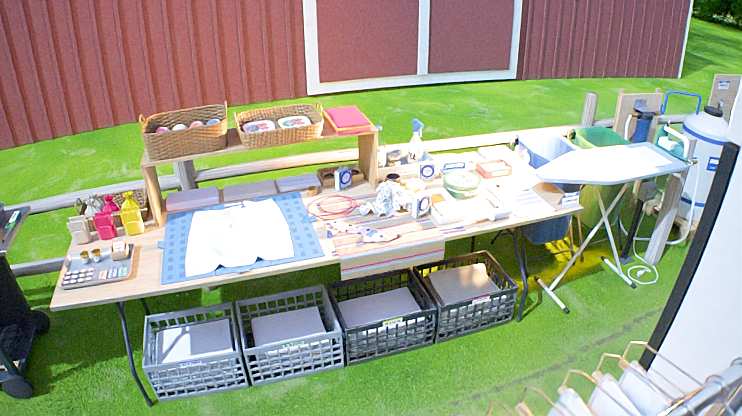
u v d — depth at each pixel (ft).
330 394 7.230
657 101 10.293
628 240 9.899
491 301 8.078
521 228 9.603
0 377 6.400
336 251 6.315
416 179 7.585
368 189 7.795
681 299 2.964
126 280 5.701
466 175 7.770
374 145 7.356
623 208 12.173
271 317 7.970
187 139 6.336
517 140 9.641
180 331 7.500
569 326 8.409
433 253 6.653
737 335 2.449
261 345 7.394
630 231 9.771
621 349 7.783
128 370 7.405
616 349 7.796
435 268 10.050
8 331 7.240
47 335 7.911
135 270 5.890
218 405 6.941
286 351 7.351
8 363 6.221
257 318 7.935
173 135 6.222
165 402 6.896
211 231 6.693
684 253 10.129
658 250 9.651
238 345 7.064
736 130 2.314
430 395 7.199
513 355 7.870
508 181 7.922
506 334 8.321
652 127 10.665
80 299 5.322
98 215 6.394
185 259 6.108
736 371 1.769
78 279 5.655
